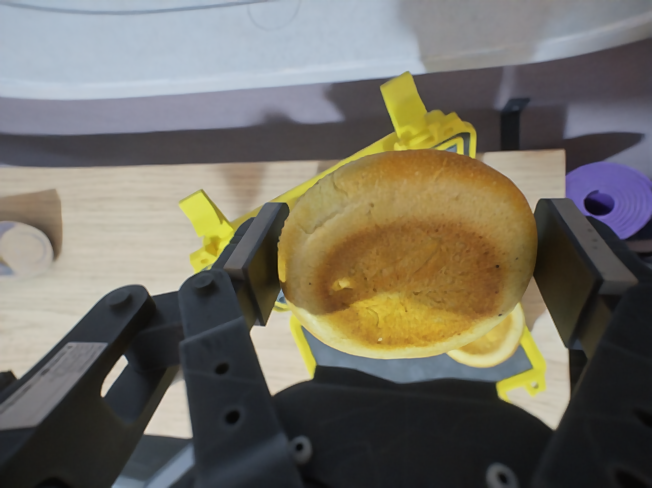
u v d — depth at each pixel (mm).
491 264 95
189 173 467
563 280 86
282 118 511
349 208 87
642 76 409
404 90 197
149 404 83
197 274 87
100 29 309
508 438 50
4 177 521
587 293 76
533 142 596
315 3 273
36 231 477
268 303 103
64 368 68
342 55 267
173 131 574
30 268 463
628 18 233
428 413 54
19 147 699
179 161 748
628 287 73
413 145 213
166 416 456
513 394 378
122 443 75
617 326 62
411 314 106
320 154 674
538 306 378
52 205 506
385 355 115
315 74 277
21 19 322
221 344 62
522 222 91
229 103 467
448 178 85
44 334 497
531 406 375
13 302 509
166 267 467
